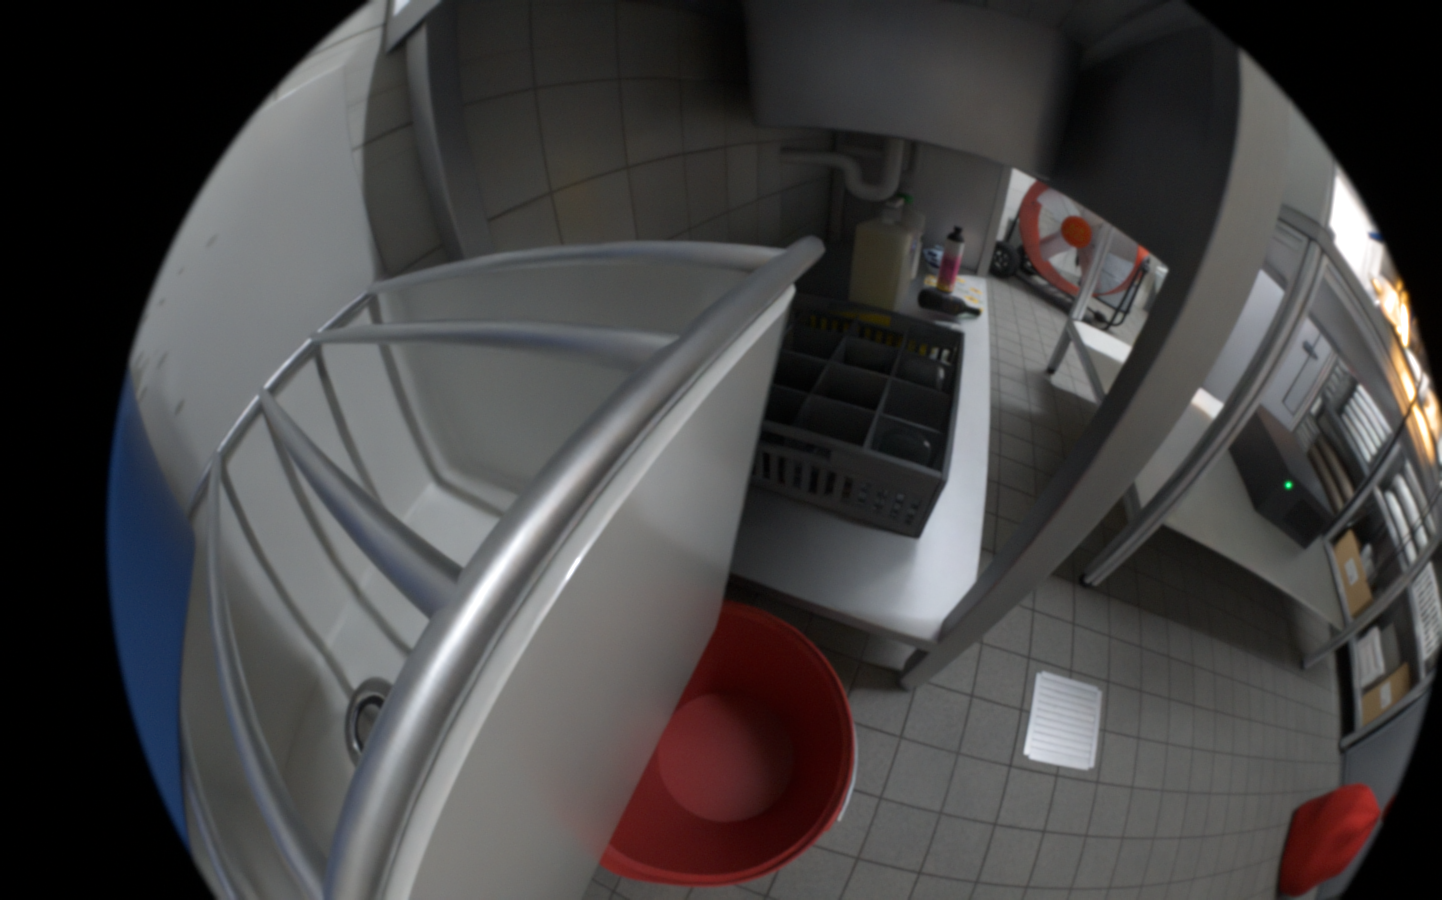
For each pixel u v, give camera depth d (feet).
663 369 0.237
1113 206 0.808
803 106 1.252
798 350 2.353
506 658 0.167
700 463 0.329
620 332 0.263
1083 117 0.887
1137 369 0.529
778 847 1.068
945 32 0.696
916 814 1.669
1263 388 0.860
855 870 1.518
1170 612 2.228
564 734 0.256
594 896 1.371
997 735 1.875
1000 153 1.132
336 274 0.501
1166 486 1.597
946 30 0.684
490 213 0.920
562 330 0.274
